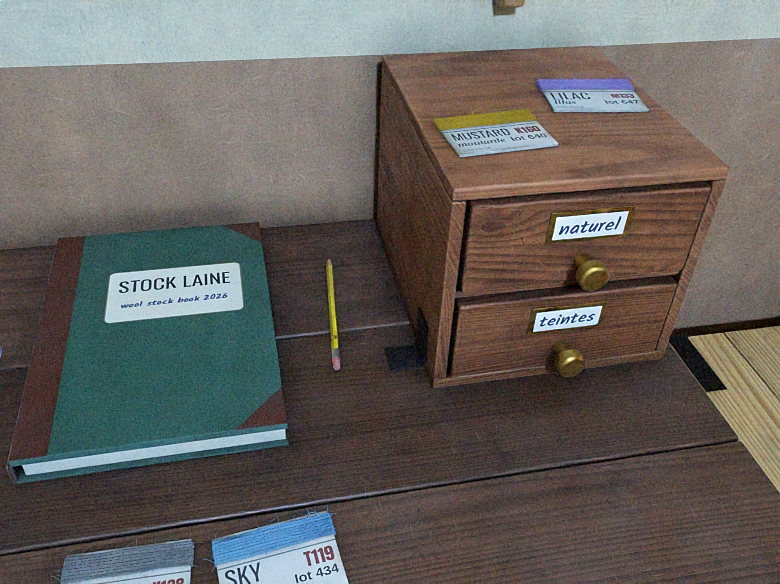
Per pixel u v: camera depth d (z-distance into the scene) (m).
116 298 0.745
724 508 0.615
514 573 0.561
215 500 0.600
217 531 0.578
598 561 0.572
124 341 0.697
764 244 1.115
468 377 0.706
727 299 1.172
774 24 0.892
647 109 0.691
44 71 0.750
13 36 0.724
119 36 0.744
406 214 0.740
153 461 0.624
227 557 0.557
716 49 0.896
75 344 0.691
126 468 0.621
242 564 0.554
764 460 0.862
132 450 0.616
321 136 0.855
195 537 0.574
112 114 0.790
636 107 0.693
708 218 0.646
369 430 0.663
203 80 0.788
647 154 0.628
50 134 0.790
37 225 0.850
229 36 0.766
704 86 0.924
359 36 0.794
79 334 0.702
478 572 0.561
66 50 0.742
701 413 0.696
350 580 0.551
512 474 0.636
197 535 0.575
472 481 0.630
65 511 0.587
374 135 0.869
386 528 0.586
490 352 0.685
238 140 0.838
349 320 0.777
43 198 0.831
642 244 0.643
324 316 0.780
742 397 0.938
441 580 0.554
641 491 0.624
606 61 0.786
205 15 0.749
